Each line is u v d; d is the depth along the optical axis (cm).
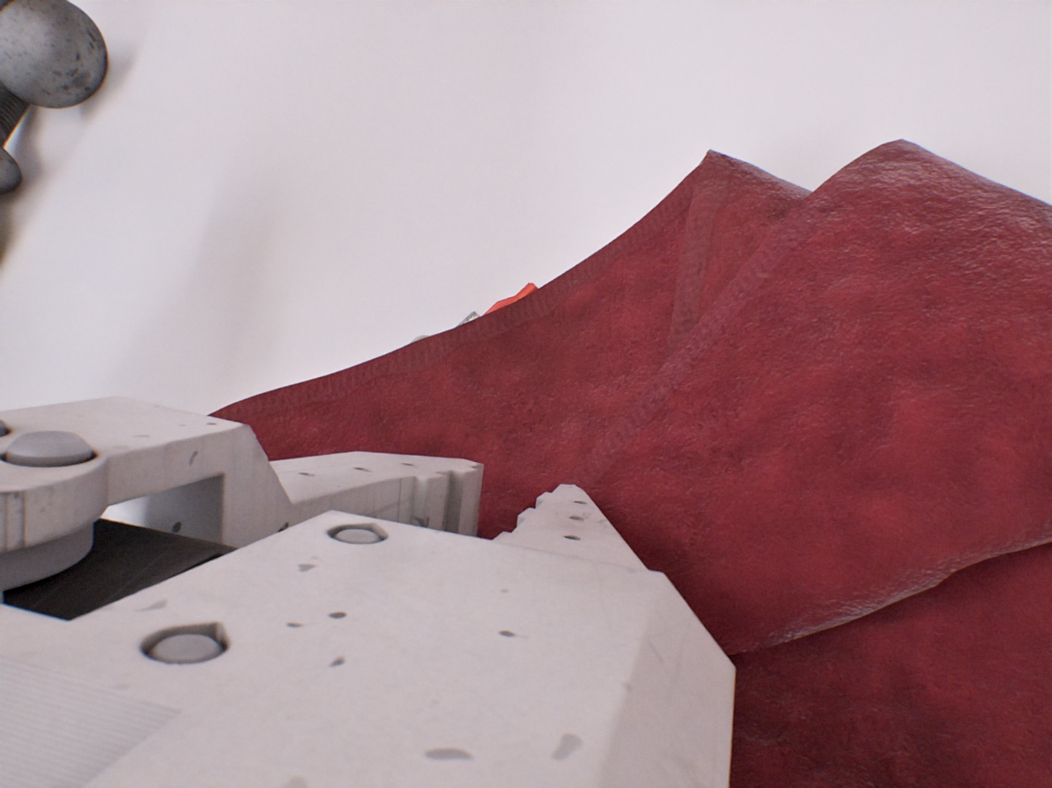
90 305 23.6
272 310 20.8
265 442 15.2
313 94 22.1
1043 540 10.9
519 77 19.6
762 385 13.1
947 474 11.3
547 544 9.0
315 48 22.6
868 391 12.2
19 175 25.5
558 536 9.5
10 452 6.1
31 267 25.0
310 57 22.5
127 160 24.5
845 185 13.9
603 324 16.4
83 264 24.1
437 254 19.3
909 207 13.3
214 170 22.9
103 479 6.3
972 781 10.4
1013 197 13.0
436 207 19.6
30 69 23.9
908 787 10.5
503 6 20.4
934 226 12.9
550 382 16.1
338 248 20.5
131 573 6.2
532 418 15.8
